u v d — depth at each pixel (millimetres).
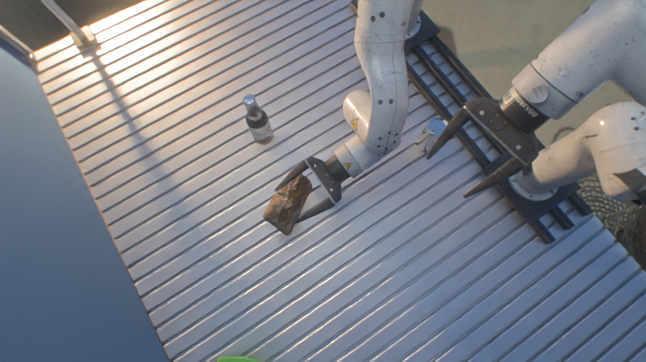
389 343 779
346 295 798
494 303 795
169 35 1016
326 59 987
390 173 886
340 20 1027
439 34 2088
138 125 922
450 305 793
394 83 542
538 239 839
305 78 968
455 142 913
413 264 820
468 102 464
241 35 1013
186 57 986
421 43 1005
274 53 992
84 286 635
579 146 645
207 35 1008
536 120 411
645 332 779
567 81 370
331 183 717
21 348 447
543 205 837
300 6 1051
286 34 1011
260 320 782
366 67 543
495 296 799
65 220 698
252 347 765
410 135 918
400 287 804
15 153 672
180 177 880
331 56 990
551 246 846
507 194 845
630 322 785
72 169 846
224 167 888
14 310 470
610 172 574
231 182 877
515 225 849
